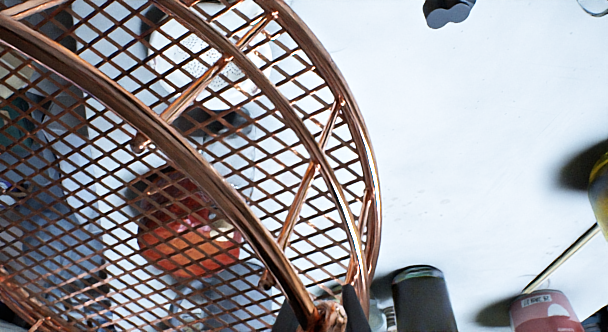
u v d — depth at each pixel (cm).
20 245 183.8
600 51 34.5
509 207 48.0
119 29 32.6
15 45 9.0
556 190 46.1
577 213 48.9
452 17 20.9
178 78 33.4
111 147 40.9
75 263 25.9
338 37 33.3
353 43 33.7
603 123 39.7
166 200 40.4
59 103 21.4
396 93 37.1
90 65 9.2
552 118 39.2
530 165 43.4
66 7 19.2
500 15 32.3
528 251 54.0
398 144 41.2
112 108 9.2
